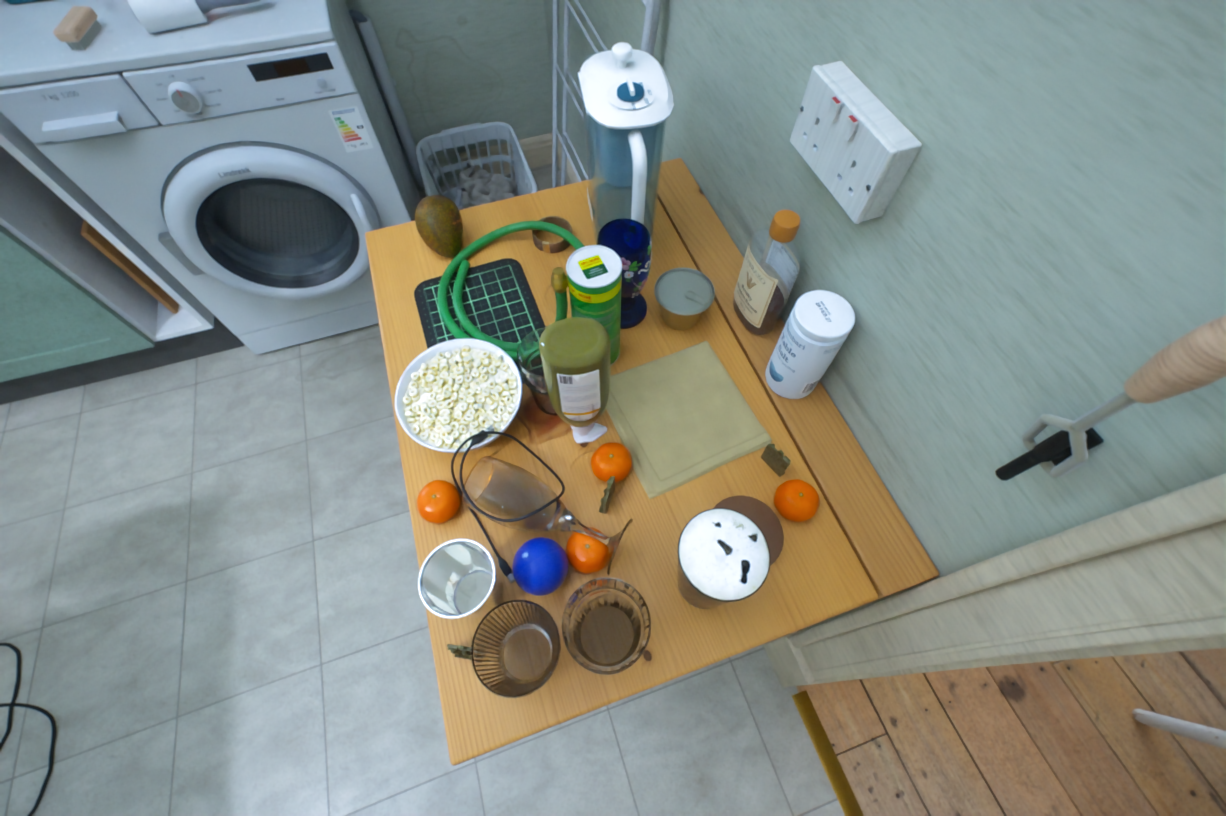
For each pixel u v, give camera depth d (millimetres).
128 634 1317
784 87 667
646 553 656
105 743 1212
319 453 1544
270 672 1272
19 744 1215
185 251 1290
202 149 1163
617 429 737
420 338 816
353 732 1211
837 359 723
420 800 1150
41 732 1225
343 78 1129
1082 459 399
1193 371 306
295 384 1657
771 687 1246
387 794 1156
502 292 855
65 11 1073
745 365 787
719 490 695
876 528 669
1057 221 406
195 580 1376
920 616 680
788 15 624
